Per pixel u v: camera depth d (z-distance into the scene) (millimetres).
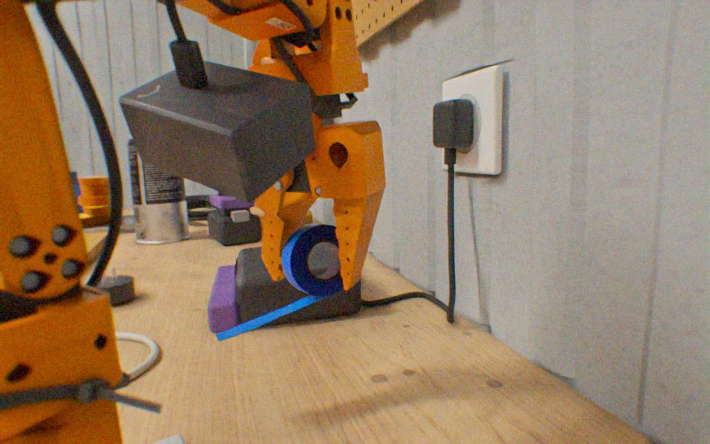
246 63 1852
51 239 115
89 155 1708
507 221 353
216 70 191
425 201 476
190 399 290
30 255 113
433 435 248
